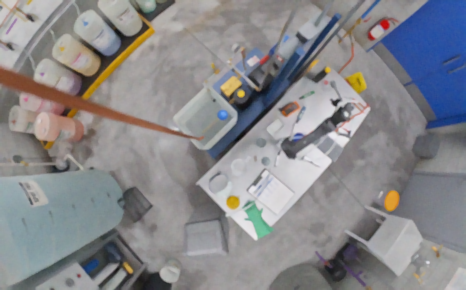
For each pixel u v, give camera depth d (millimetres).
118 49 2297
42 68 1601
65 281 882
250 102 1751
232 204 1181
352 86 1845
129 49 2311
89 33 1713
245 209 1233
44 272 905
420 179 1883
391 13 1618
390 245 1233
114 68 2344
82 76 2246
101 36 1883
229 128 1634
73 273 1027
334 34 1114
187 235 1379
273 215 1243
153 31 2406
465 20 801
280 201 1253
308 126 1337
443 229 1034
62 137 1852
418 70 1896
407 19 1477
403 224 1280
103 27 1850
